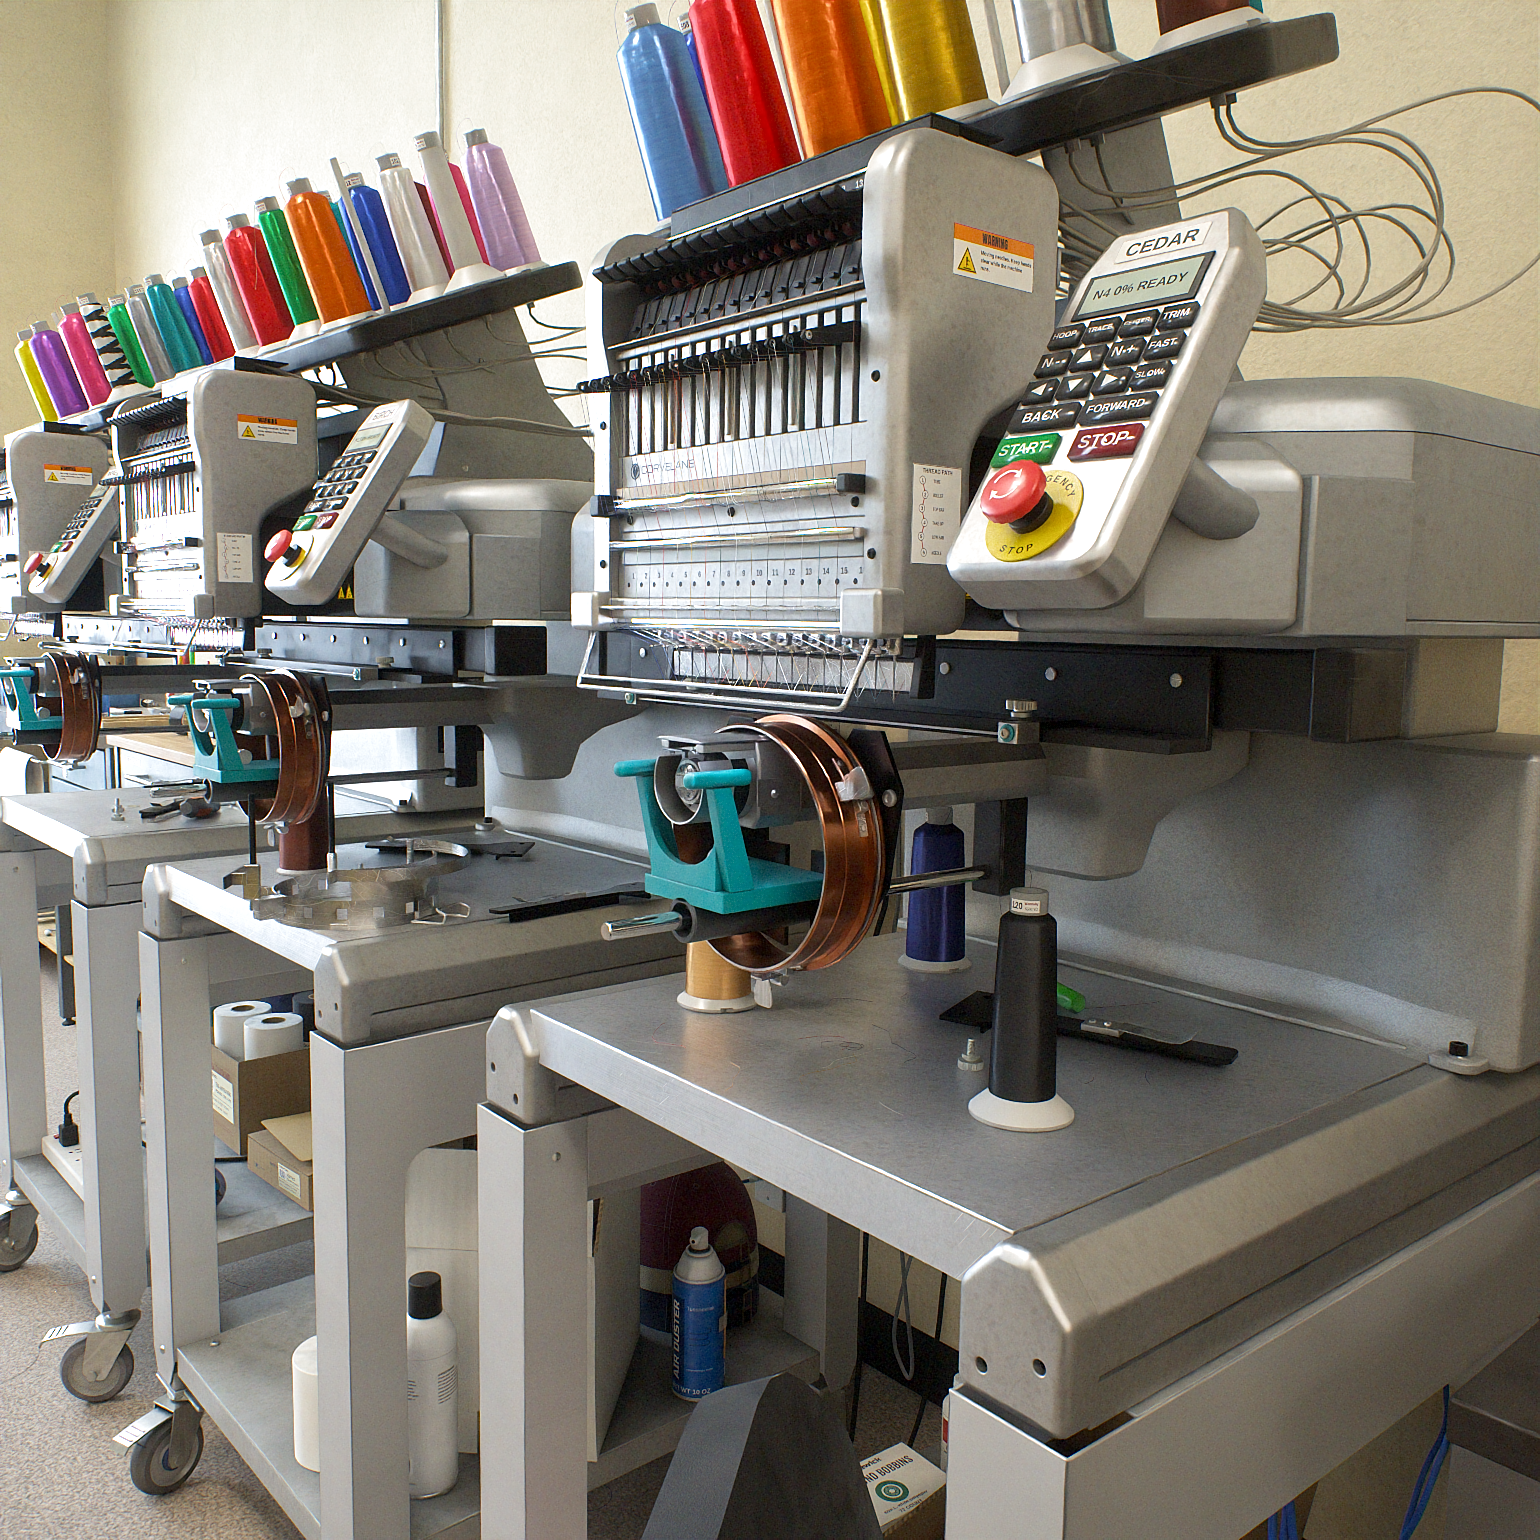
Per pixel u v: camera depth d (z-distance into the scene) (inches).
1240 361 60.81
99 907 76.65
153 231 167.78
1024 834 41.69
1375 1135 35.10
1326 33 32.06
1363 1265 34.07
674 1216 70.74
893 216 25.99
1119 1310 27.42
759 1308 73.39
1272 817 45.08
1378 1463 59.22
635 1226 68.40
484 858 70.20
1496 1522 44.87
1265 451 26.92
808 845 64.89
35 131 172.29
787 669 32.23
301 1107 95.48
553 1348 44.25
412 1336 56.53
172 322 76.15
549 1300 43.97
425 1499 57.10
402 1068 51.93
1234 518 26.35
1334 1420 33.34
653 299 33.43
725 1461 14.32
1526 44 51.31
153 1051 67.90
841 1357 69.95
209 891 62.33
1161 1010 44.42
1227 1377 29.88
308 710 57.26
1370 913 42.29
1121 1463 27.56
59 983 147.92
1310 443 27.57
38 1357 82.59
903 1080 37.28
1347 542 26.89
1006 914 34.25
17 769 148.97
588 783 74.64
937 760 38.56
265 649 65.36
